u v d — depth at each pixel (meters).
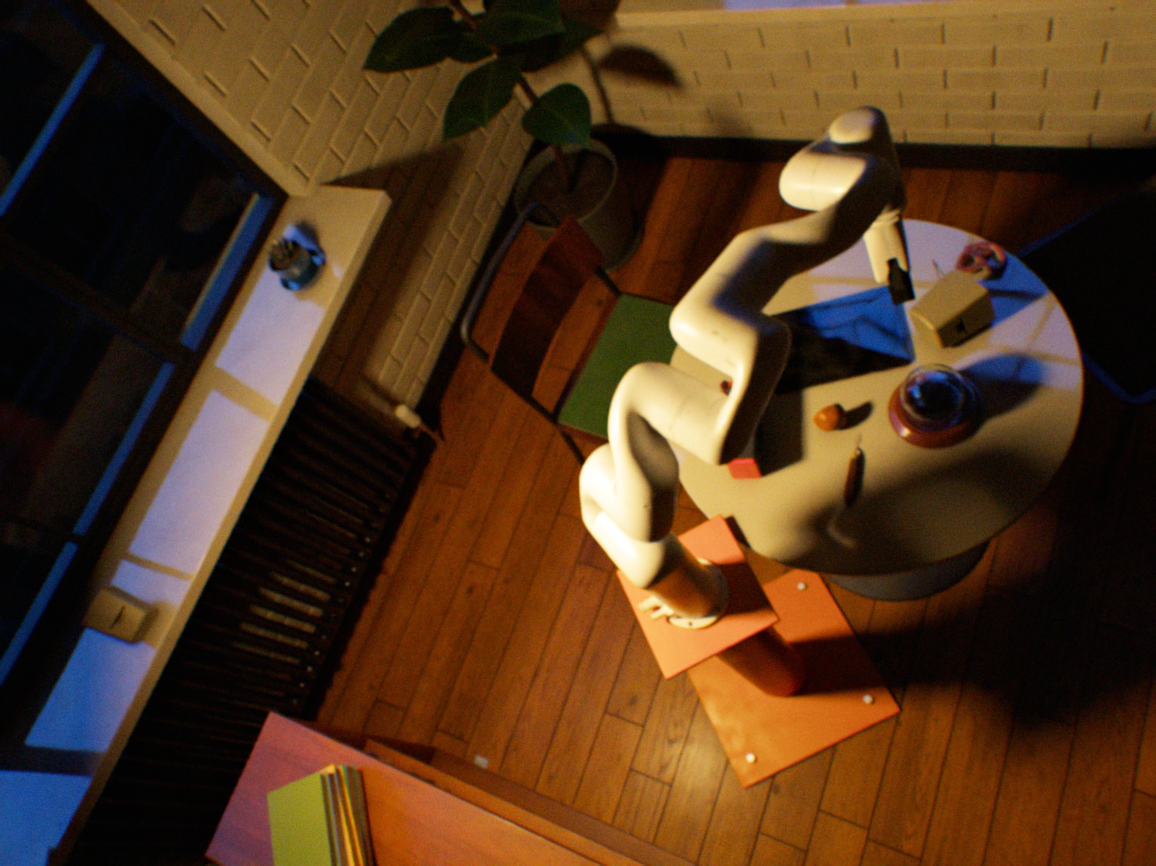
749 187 2.853
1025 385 1.554
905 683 2.130
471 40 2.102
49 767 1.941
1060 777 1.950
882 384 1.648
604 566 2.528
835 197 1.143
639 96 2.804
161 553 2.066
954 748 2.042
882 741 2.100
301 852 1.594
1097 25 2.054
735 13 2.069
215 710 2.235
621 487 1.208
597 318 2.875
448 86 2.731
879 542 1.540
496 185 3.025
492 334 3.011
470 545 2.719
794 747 2.152
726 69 2.565
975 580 2.161
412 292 2.768
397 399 2.805
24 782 1.950
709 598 1.532
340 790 1.674
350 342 2.584
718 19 2.103
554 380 2.843
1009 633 2.091
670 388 1.131
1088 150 2.374
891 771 2.069
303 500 2.347
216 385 2.218
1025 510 1.481
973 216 2.530
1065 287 1.875
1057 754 1.967
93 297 2.008
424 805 1.681
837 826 2.066
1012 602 2.113
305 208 2.356
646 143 2.988
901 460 1.581
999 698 2.047
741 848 2.122
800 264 1.128
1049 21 2.081
